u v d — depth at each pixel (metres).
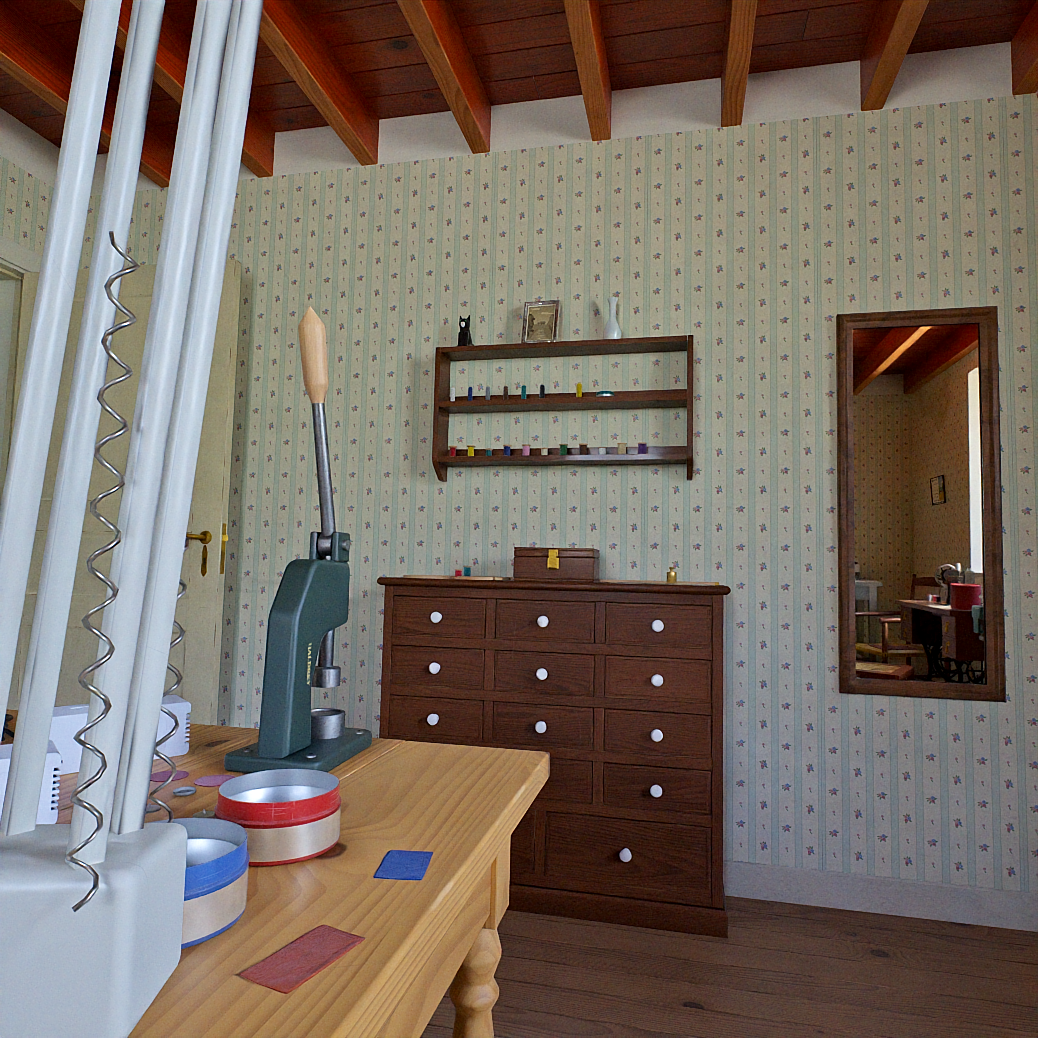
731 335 2.300
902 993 1.667
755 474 2.250
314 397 0.756
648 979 1.701
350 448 2.560
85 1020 0.163
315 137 2.691
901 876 2.074
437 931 0.426
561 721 2.053
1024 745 2.032
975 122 2.190
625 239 2.400
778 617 2.202
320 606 0.739
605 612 2.051
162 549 0.197
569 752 2.041
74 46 2.297
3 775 0.516
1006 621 2.066
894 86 2.250
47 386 0.179
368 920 0.403
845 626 2.133
